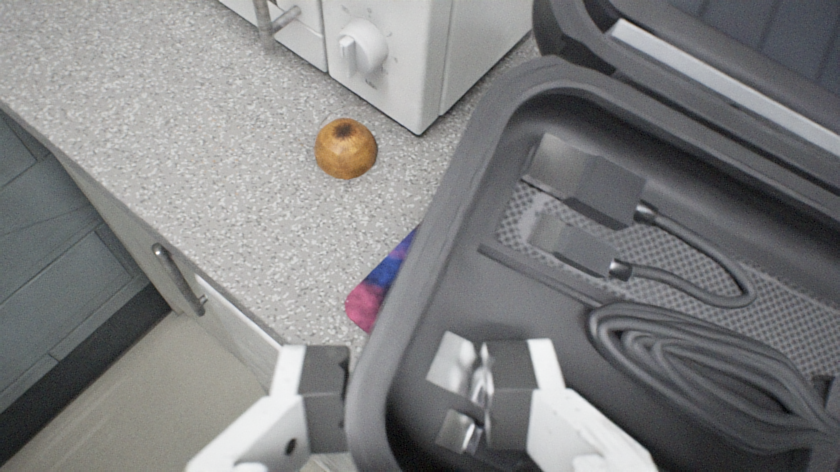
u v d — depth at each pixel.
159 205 0.551
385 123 0.604
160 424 1.343
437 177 0.578
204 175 0.567
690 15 0.149
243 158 0.578
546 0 0.149
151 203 0.551
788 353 0.168
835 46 0.155
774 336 0.168
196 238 0.537
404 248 0.538
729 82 0.150
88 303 1.211
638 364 0.154
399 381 0.153
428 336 0.155
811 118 0.152
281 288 0.520
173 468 1.303
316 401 0.129
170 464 1.307
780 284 0.171
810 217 0.161
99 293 1.220
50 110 0.592
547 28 0.155
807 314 0.171
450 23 0.495
